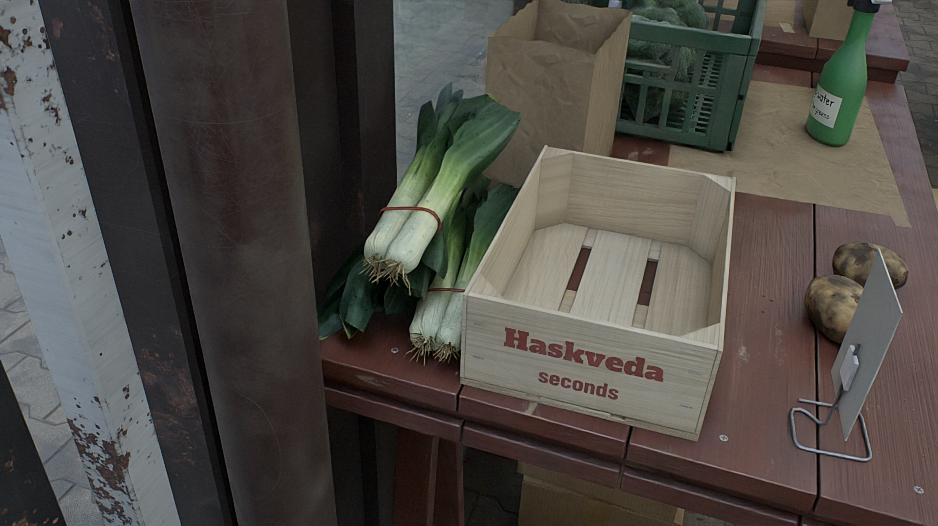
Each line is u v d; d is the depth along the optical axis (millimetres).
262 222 516
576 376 662
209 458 704
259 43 458
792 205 999
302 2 743
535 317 641
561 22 1026
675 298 813
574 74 877
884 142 1165
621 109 1199
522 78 908
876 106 1279
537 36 1056
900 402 708
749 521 660
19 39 427
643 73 1084
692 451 651
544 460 705
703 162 1089
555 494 1483
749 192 1023
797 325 796
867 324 621
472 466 1732
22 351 1990
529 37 1033
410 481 965
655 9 1218
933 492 625
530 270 846
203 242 520
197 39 441
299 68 763
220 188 494
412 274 701
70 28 497
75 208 491
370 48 834
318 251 889
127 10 487
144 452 614
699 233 873
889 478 635
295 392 609
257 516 677
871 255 826
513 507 1645
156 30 442
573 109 898
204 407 671
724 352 757
